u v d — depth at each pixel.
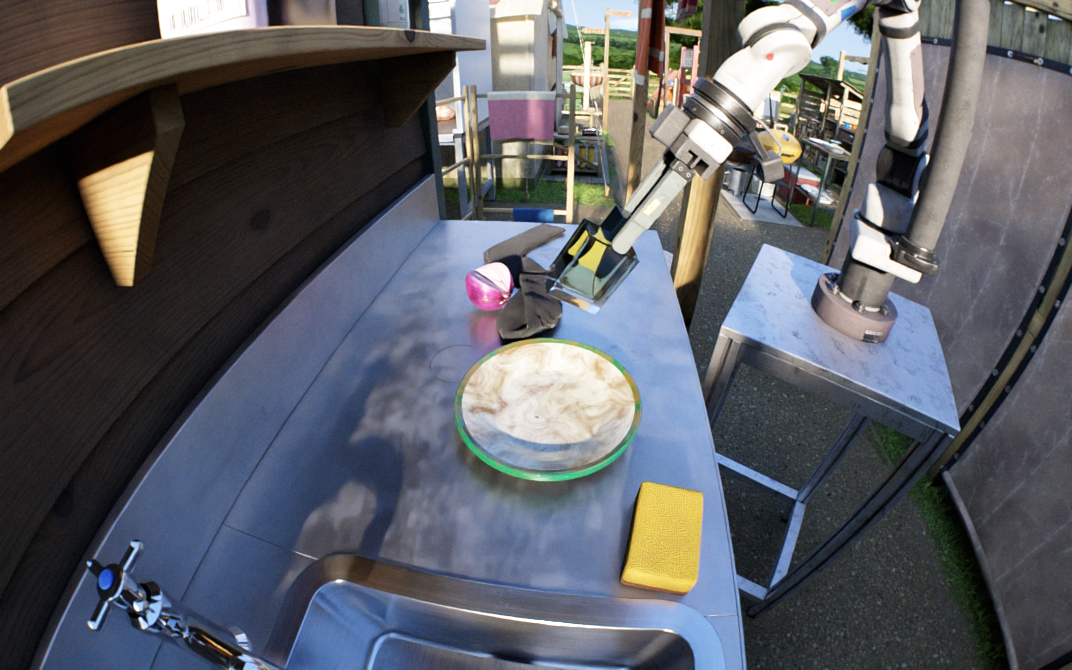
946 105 0.312
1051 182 0.566
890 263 0.462
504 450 0.383
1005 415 0.806
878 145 1.567
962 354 1.064
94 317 0.199
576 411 0.435
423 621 0.315
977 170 0.922
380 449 0.401
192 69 0.130
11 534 0.102
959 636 0.660
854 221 0.543
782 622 0.905
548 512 0.348
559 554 0.315
